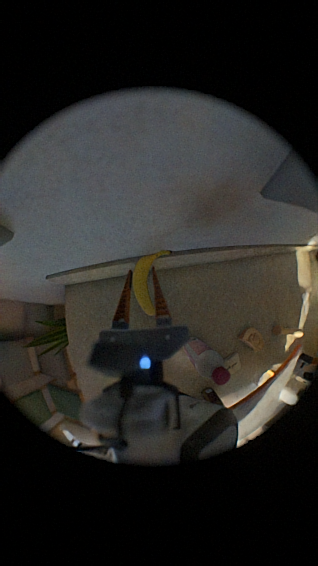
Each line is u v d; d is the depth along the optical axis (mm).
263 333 291
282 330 244
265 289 338
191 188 108
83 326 322
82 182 77
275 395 164
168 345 123
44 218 98
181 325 148
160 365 111
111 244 207
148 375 68
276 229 190
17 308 642
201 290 348
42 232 118
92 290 356
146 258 226
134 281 235
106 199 108
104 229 160
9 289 306
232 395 809
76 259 231
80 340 309
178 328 136
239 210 142
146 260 226
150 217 154
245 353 278
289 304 310
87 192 91
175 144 56
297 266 361
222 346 294
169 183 100
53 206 89
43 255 174
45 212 91
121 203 119
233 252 295
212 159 68
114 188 96
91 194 95
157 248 256
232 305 330
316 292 302
